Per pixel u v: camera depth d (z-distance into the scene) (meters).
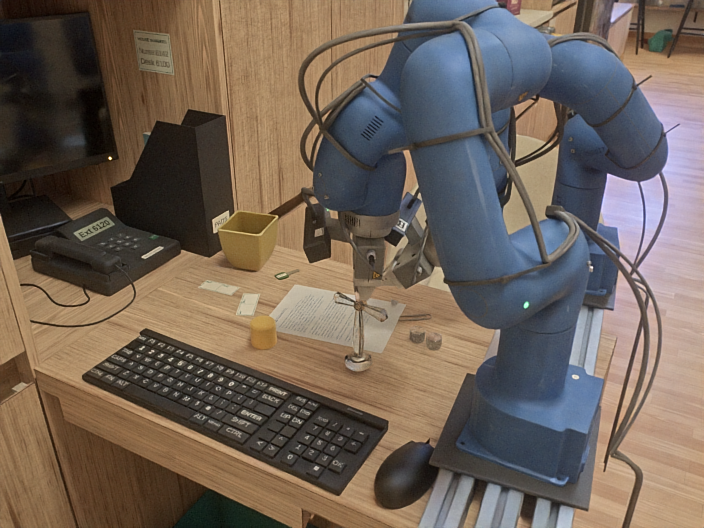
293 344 1.040
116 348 1.028
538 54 0.621
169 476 1.355
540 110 3.648
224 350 1.025
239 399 0.900
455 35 0.581
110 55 1.311
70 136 1.323
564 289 0.649
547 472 0.733
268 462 0.814
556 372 0.717
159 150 1.230
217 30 1.172
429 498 0.724
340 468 0.792
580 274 0.662
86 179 1.511
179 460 0.926
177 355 0.986
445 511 0.716
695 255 2.899
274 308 1.132
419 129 0.580
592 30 3.993
